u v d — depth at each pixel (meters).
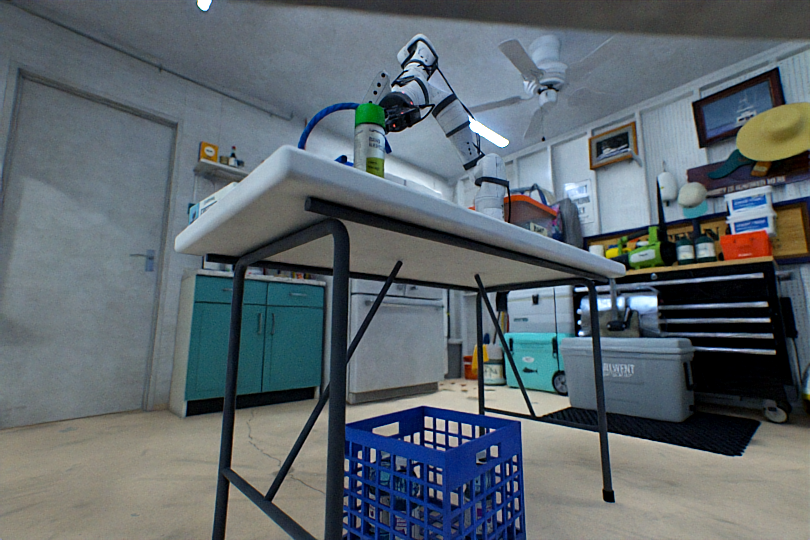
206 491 1.193
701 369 2.310
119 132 2.521
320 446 1.647
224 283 2.400
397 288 2.888
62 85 2.327
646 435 1.777
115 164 2.485
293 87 2.984
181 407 2.210
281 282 2.696
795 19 0.220
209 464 1.431
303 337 2.734
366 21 2.352
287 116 3.314
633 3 0.205
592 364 2.336
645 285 2.554
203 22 2.368
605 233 3.241
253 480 1.274
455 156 4.187
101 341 2.337
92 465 1.455
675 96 3.012
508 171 4.225
